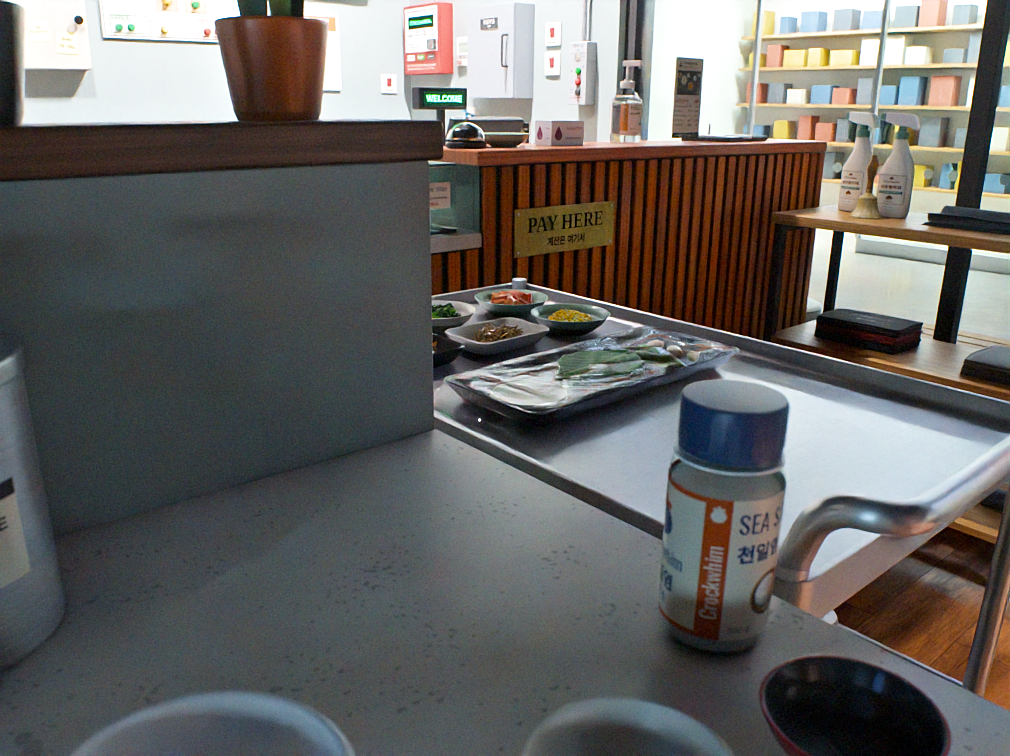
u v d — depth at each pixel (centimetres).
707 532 38.6
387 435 67.1
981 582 211.3
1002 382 190.4
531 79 332.9
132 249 50.8
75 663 39.7
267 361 58.6
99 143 47.7
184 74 330.4
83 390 50.9
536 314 120.2
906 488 70.6
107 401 52.0
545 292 137.5
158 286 52.3
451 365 103.5
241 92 56.5
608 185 185.2
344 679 39.0
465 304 123.8
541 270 178.0
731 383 40.7
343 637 42.1
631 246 195.4
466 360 105.6
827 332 225.2
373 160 59.7
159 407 54.3
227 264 54.9
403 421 67.8
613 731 30.8
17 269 46.9
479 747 34.8
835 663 36.5
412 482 59.7
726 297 225.8
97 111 313.1
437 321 115.4
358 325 62.8
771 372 101.8
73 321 49.5
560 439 80.7
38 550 40.0
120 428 53.0
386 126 59.7
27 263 47.1
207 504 56.0
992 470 53.6
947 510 49.0
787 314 248.3
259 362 58.2
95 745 24.0
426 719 36.4
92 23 304.3
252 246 55.8
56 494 51.3
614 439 80.8
